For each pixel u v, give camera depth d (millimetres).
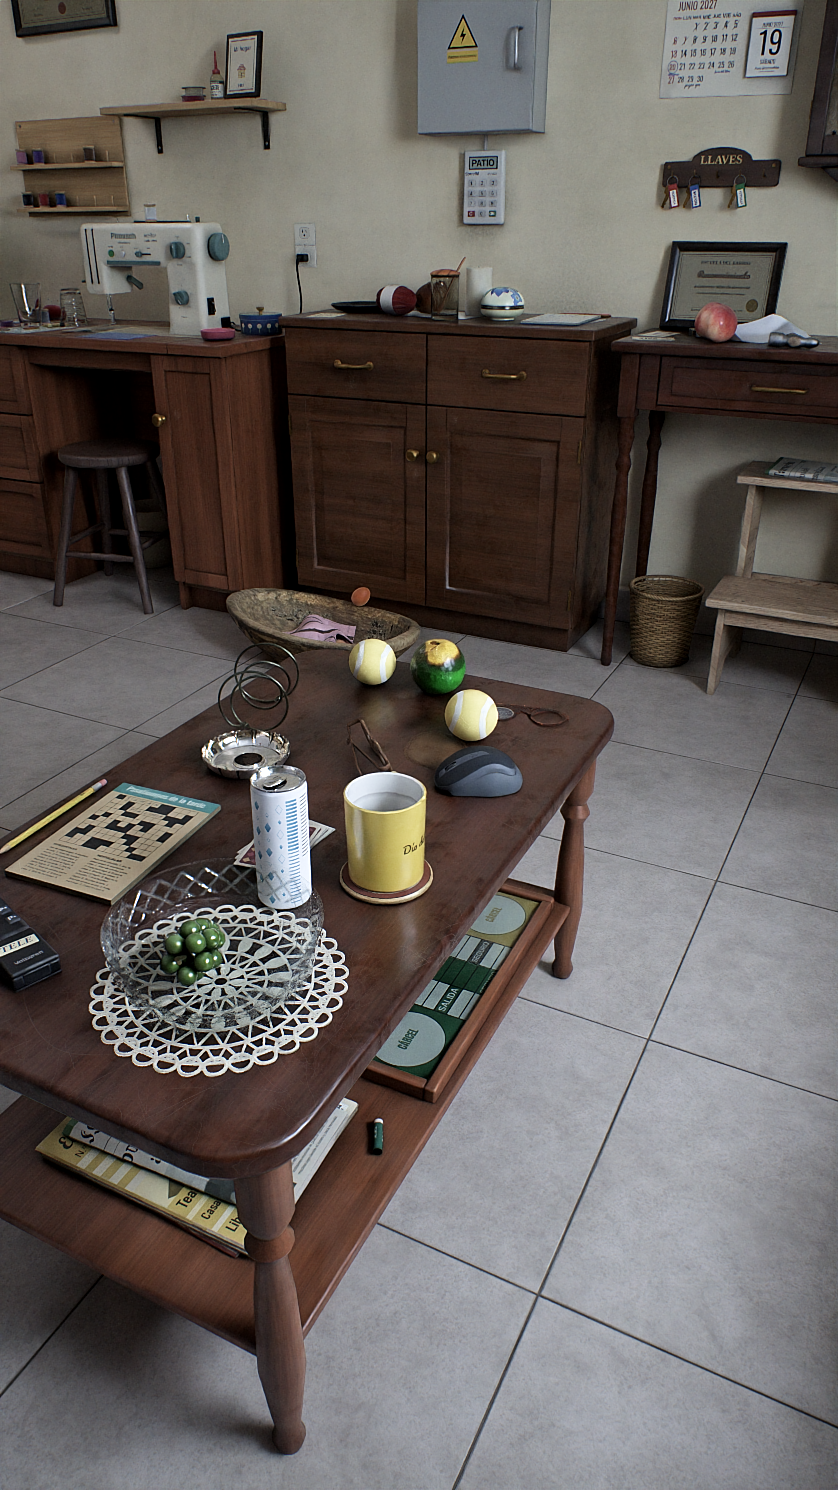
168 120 3010
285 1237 855
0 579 3378
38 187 3292
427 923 999
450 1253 1183
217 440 2781
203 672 2684
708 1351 1078
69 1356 1076
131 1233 1041
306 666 1565
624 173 2520
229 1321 958
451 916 1009
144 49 2954
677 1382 1049
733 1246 1188
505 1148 1316
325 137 2820
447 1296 1136
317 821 1167
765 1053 1462
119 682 2630
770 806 2068
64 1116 1177
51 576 3362
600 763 2233
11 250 3461
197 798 1214
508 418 2546
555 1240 1197
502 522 2669
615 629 2946
